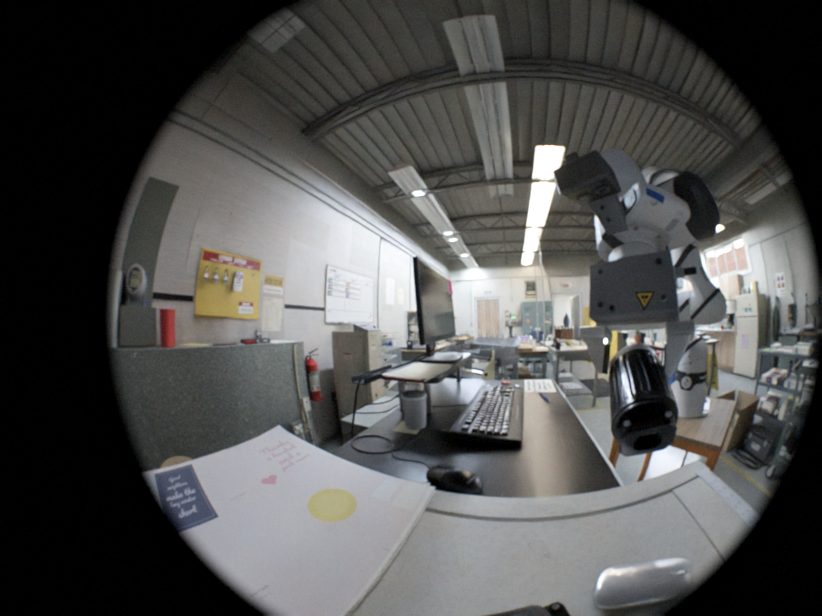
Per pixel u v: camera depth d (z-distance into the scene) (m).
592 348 0.203
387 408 0.808
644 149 1.544
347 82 0.956
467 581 0.099
